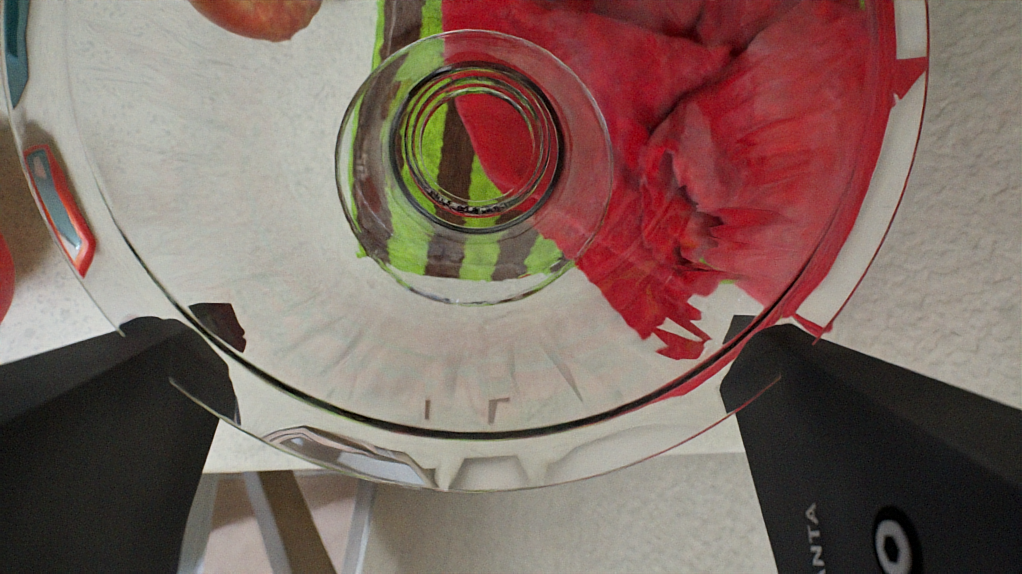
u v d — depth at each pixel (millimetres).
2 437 60
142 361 85
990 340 459
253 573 1357
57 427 68
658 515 701
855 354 94
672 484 689
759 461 105
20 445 63
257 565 1358
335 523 1419
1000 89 471
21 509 63
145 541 87
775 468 99
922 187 509
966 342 472
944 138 499
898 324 513
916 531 67
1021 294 447
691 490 667
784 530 96
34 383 72
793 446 94
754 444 107
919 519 66
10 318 298
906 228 516
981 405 74
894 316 516
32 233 295
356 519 1403
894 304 517
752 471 108
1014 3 469
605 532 768
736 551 615
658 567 694
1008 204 459
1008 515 55
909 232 514
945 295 487
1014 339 448
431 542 1131
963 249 480
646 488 720
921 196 509
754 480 107
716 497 641
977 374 464
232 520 1313
